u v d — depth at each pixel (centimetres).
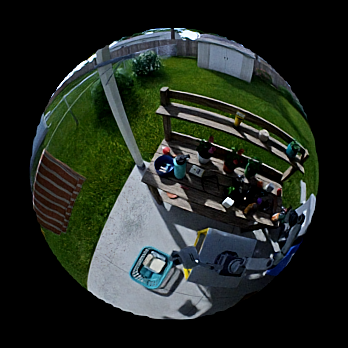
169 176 113.4
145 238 165.6
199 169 115.4
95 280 121.6
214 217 153.3
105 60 56.5
